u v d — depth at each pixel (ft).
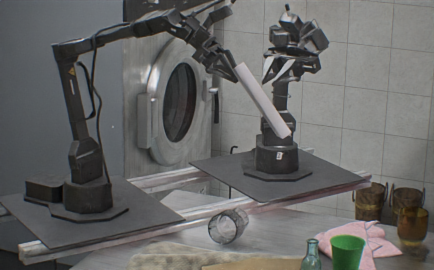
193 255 7.129
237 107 14.619
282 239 7.779
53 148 12.142
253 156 9.333
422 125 13.522
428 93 13.356
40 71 11.892
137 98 11.866
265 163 8.804
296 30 7.015
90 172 7.804
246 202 8.226
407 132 13.642
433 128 13.468
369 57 13.559
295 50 7.079
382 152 13.882
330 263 7.338
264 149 8.779
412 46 13.260
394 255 7.479
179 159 13.052
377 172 14.000
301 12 13.779
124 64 11.398
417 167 13.728
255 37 14.177
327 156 14.250
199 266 7.085
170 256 7.151
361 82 13.713
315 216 8.284
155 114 12.052
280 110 8.767
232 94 14.592
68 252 7.347
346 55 13.689
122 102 11.537
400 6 13.168
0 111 12.322
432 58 13.192
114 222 7.659
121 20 11.226
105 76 11.530
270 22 14.015
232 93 14.587
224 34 14.364
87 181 7.791
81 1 11.372
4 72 12.122
